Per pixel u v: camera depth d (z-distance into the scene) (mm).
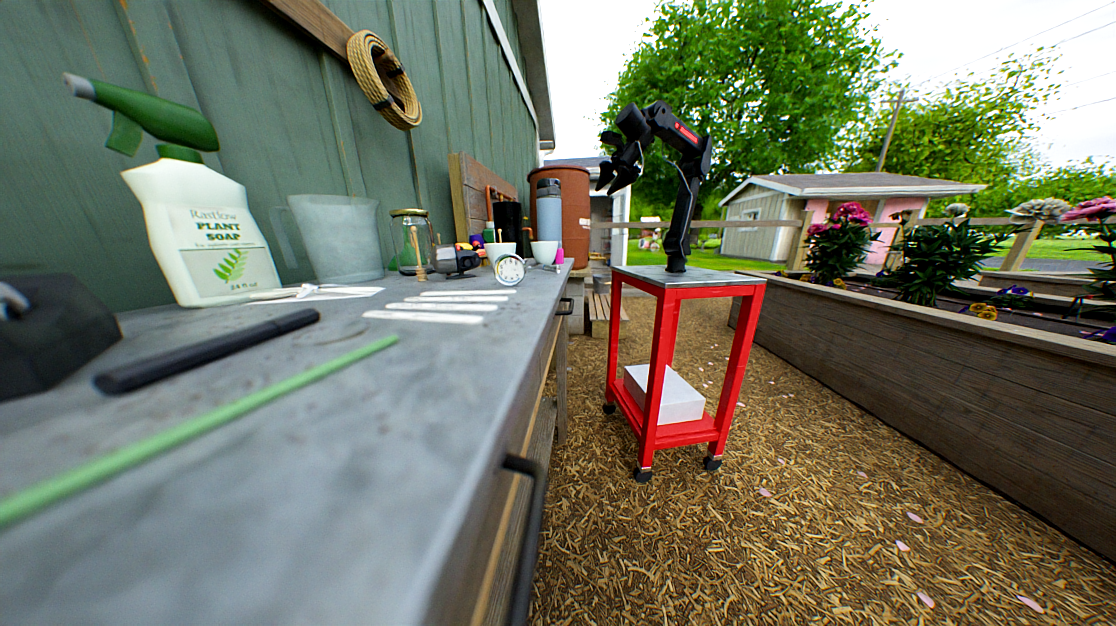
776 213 7570
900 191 6093
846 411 1218
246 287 335
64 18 267
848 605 568
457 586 128
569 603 592
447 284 436
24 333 125
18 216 248
